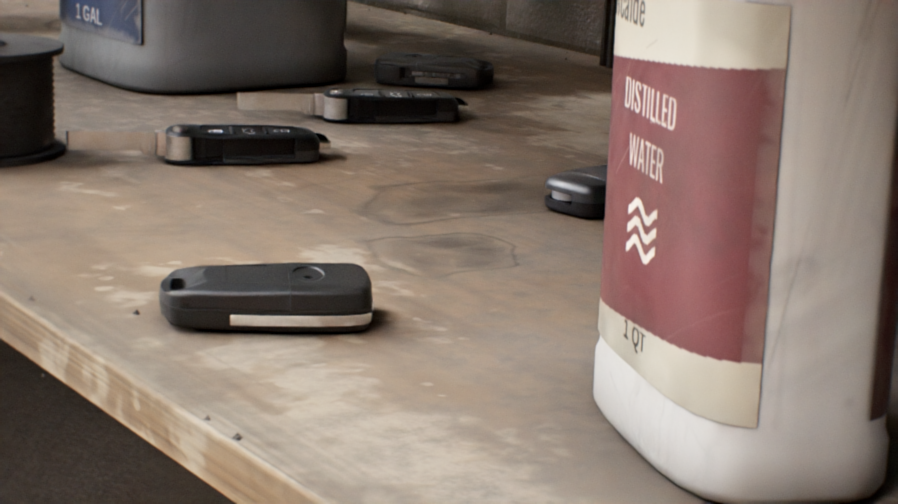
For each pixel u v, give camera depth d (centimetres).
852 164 44.0
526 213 76.8
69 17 107.2
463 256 69.5
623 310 50.1
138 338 58.1
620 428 50.5
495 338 59.4
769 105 43.3
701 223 45.2
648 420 48.4
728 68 43.8
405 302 63.1
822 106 43.4
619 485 47.3
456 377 55.4
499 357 57.5
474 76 106.0
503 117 98.6
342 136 91.8
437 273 67.0
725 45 43.7
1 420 113.5
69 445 109.7
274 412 51.8
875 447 46.3
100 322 59.6
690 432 46.4
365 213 75.8
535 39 139.0
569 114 100.2
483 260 68.7
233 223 73.3
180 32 100.7
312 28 105.1
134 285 64.0
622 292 50.1
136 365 55.1
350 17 137.2
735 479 45.6
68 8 107.2
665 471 47.5
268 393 53.4
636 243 49.0
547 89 108.1
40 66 82.9
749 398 45.1
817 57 43.1
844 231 44.4
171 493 103.0
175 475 105.6
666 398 47.4
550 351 58.3
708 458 45.9
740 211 44.2
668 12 46.3
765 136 43.5
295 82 105.0
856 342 45.3
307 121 95.4
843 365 45.3
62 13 108.3
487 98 104.3
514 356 57.6
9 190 77.6
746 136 43.7
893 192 44.6
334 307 58.7
